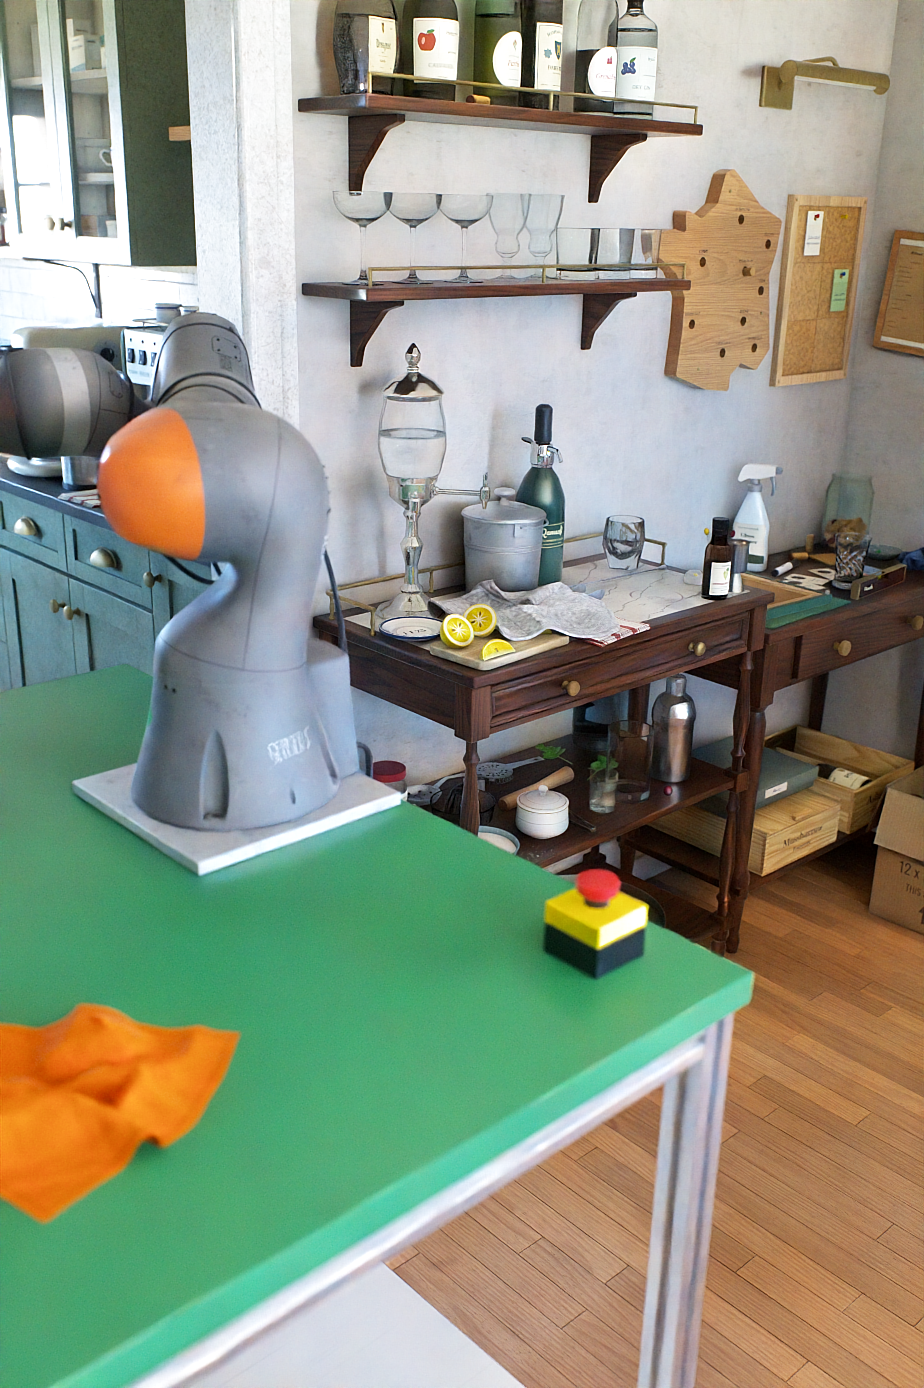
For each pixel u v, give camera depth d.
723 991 1.199
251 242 2.061
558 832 2.388
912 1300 2.008
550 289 2.300
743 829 2.833
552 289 2.304
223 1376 1.572
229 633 1.419
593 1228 2.138
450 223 2.334
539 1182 2.237
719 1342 1.926
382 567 2.445
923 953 2.961
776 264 2.992
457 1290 2.009
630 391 2.775
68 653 3.196
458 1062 1.089
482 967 1.226
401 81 2.186
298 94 2.065
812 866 3.348
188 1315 0.841
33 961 1.221
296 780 1.476
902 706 3.425
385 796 1.542
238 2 1.942
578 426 2.697
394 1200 0.953
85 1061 1.059
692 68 2.639
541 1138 1.093
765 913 3.118
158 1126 1.002
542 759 2.721
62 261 4.047
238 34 1.957
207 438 1.353
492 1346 1.911
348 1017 1.146
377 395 2.329
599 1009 1.165
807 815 2.993
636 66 2.406
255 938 1.267
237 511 1.364
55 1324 0.826
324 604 2.376
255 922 1.295
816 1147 2.335
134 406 1.699
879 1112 2.430
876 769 3.360
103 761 1.662
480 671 2.083
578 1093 1.081
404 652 2.172
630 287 2.435
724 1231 2.137
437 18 2.082
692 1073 1.244
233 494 1.356
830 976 2.864
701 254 2.757
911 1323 1.966
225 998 1.170
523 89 2.149
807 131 2.937
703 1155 1.296
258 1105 1.031
